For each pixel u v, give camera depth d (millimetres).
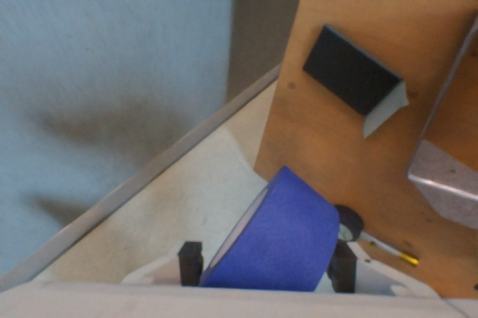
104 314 64
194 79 426
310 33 245
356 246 105
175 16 318
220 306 64
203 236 426
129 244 408
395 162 261
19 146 257
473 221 181
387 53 207
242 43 481
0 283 353
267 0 464
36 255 378
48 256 379
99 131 328
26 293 75
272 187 115
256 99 646
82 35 243
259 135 573
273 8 497
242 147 548
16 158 261
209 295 68
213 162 518
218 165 515
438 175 191
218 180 494
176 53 357
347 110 266
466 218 184
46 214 338
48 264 376
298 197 107
